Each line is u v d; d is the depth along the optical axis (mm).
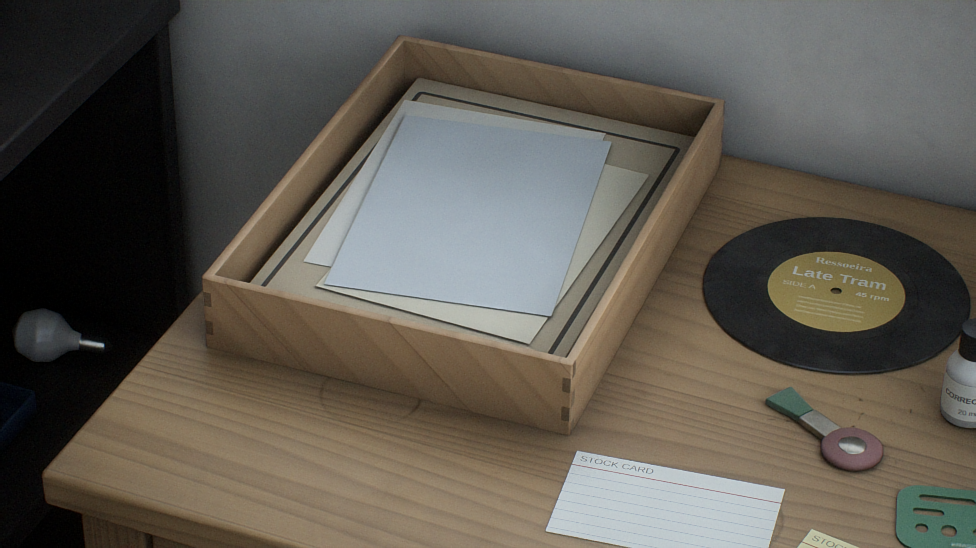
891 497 1484
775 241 1695
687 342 1605
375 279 1605
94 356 2054
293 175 1659
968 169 1733
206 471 1496
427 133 1748
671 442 1523
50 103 1749
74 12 1851
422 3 1837
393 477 1493
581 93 1776
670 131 1767
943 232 1710
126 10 1854
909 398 1561
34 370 2038
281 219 1654
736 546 1446
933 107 1717
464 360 1523
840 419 1543
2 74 1778
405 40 1805
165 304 2052
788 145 1780
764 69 1754
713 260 1676
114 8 1857
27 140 1730
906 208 1734
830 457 1505
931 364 1589
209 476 1492
